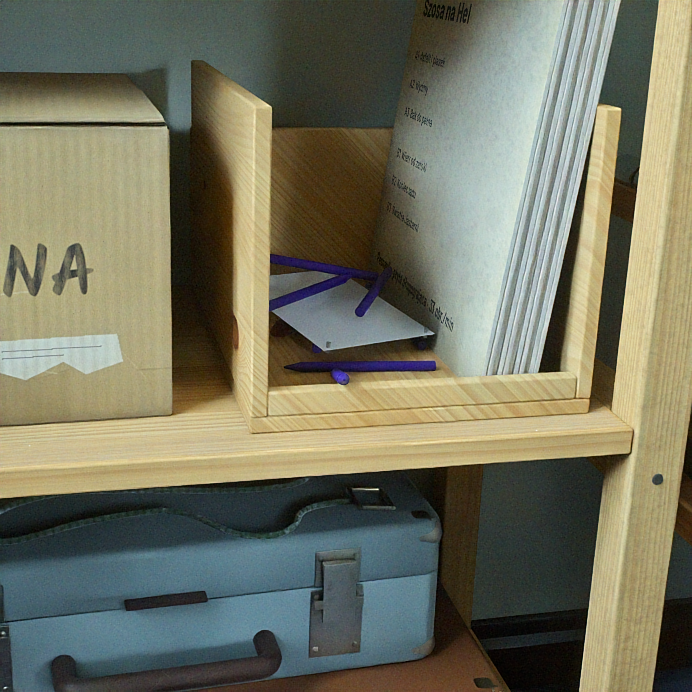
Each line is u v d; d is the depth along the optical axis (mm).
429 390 803
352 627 904
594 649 897
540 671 1396
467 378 815
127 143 740
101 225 752
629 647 875
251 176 731
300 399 782
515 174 801
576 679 1413
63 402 783
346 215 1097
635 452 822
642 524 842
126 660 860
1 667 832
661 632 1422
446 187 929
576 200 819
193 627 867
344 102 1139
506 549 1351
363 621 907
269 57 1108
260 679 848
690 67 738
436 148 960
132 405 797
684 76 739
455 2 949
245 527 878
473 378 816
